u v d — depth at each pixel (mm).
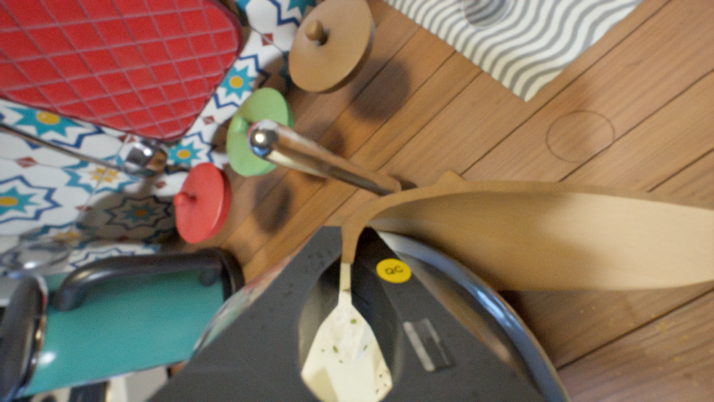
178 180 487
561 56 263
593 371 216
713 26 214
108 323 307
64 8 233
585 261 160
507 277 201
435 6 343
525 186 105
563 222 131
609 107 238
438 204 129
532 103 270
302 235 394
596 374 215
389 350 88
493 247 175
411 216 160
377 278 94
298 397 59
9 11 219
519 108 275
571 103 253
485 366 67
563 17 268
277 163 157
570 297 231
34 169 360
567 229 136
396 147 339
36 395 624
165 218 539
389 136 347
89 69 271
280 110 264
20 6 220
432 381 64
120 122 320
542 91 267
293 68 264
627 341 209
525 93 274
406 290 89
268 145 144
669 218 114
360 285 105
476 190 104
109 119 312
